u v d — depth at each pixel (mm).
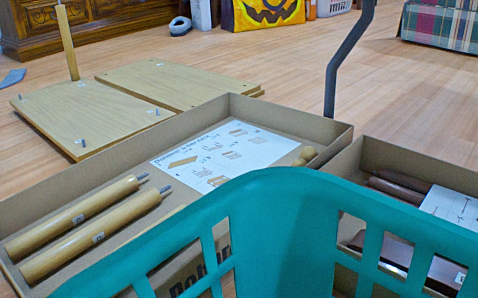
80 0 1882
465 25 1465
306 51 1585
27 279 479
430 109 998
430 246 279
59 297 224
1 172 789
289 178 351
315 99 1086
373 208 308
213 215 319
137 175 752
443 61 1430
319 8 2315
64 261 524
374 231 313
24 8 1677
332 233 347
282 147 829
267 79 1264
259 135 885
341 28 2035
